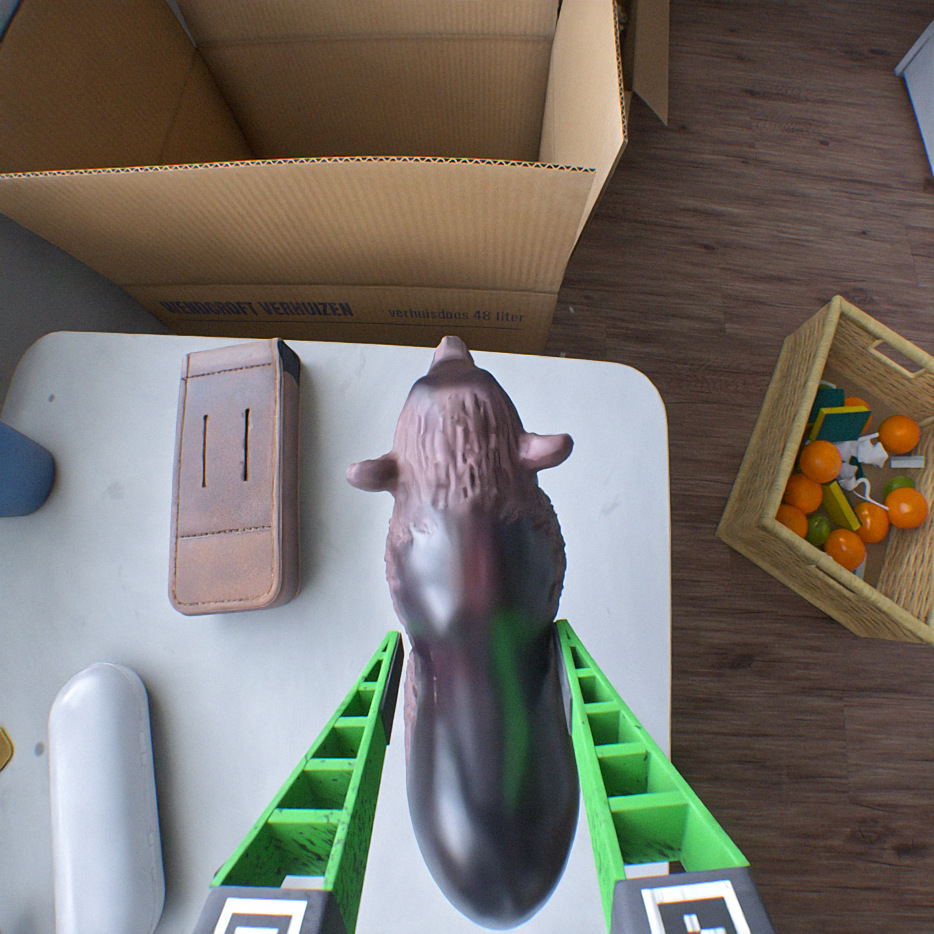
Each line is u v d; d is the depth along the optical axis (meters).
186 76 0.510
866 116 1.295
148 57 0.455
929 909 0.805
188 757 0.281
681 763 0.896
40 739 0.285
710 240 1.193
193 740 0.284
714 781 0.884
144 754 0.263
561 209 0.298
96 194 0.295
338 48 0.525
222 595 0.267
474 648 0.133
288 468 0.294
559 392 0.335
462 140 0.642
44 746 0.284
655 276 1.169
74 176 0.277
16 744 0.285
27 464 0.302
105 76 0.408
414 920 0.256
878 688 0.912
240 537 0.276
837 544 0.899
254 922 0.078
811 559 0.804
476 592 0.132
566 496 0.316
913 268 1.159
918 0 1.427
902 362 1.093
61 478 0.331
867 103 1.309
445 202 0.300
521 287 0.411
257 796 0.275
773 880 0.834
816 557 0.798
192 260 0.385
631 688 0.285
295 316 0.483
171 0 0.576
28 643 0.301
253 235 0.346
